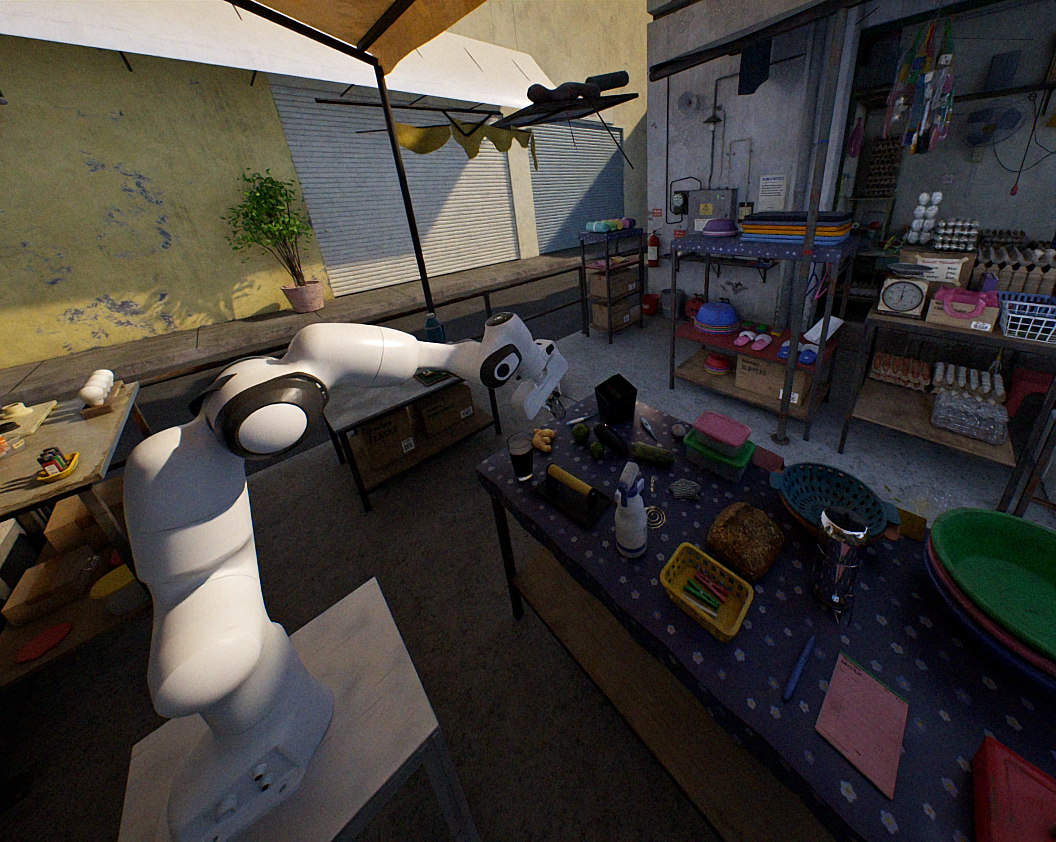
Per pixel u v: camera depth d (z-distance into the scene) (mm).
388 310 5481
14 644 1148
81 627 1186
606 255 3553
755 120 3465
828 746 562
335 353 547
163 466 435
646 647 741
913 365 2346
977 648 660
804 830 787
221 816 528
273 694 563
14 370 3745
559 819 960
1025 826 446
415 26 1795
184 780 539
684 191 4156
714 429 1094
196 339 4354
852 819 497
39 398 3373
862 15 2763
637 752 1066
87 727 1184
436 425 2325
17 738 1168
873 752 550
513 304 5473
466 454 2340
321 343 538
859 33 2799
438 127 2901
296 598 1538
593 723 1129
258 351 2106
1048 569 711
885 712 590
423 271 2610
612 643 1129
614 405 1318
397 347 618
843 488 950
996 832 442
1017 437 2218
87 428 1313
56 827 992
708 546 881
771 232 2178
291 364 524
